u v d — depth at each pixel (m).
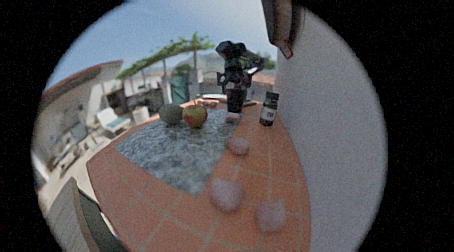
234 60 0.275
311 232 0.054
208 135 0.211
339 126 0.053
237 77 0.306
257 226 0.078
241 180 0.124
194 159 0.155
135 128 0.270
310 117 0.126
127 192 0.105
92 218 0.105
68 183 0.089
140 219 0.081
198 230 0.079
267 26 0.148
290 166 0.138
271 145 0.185
